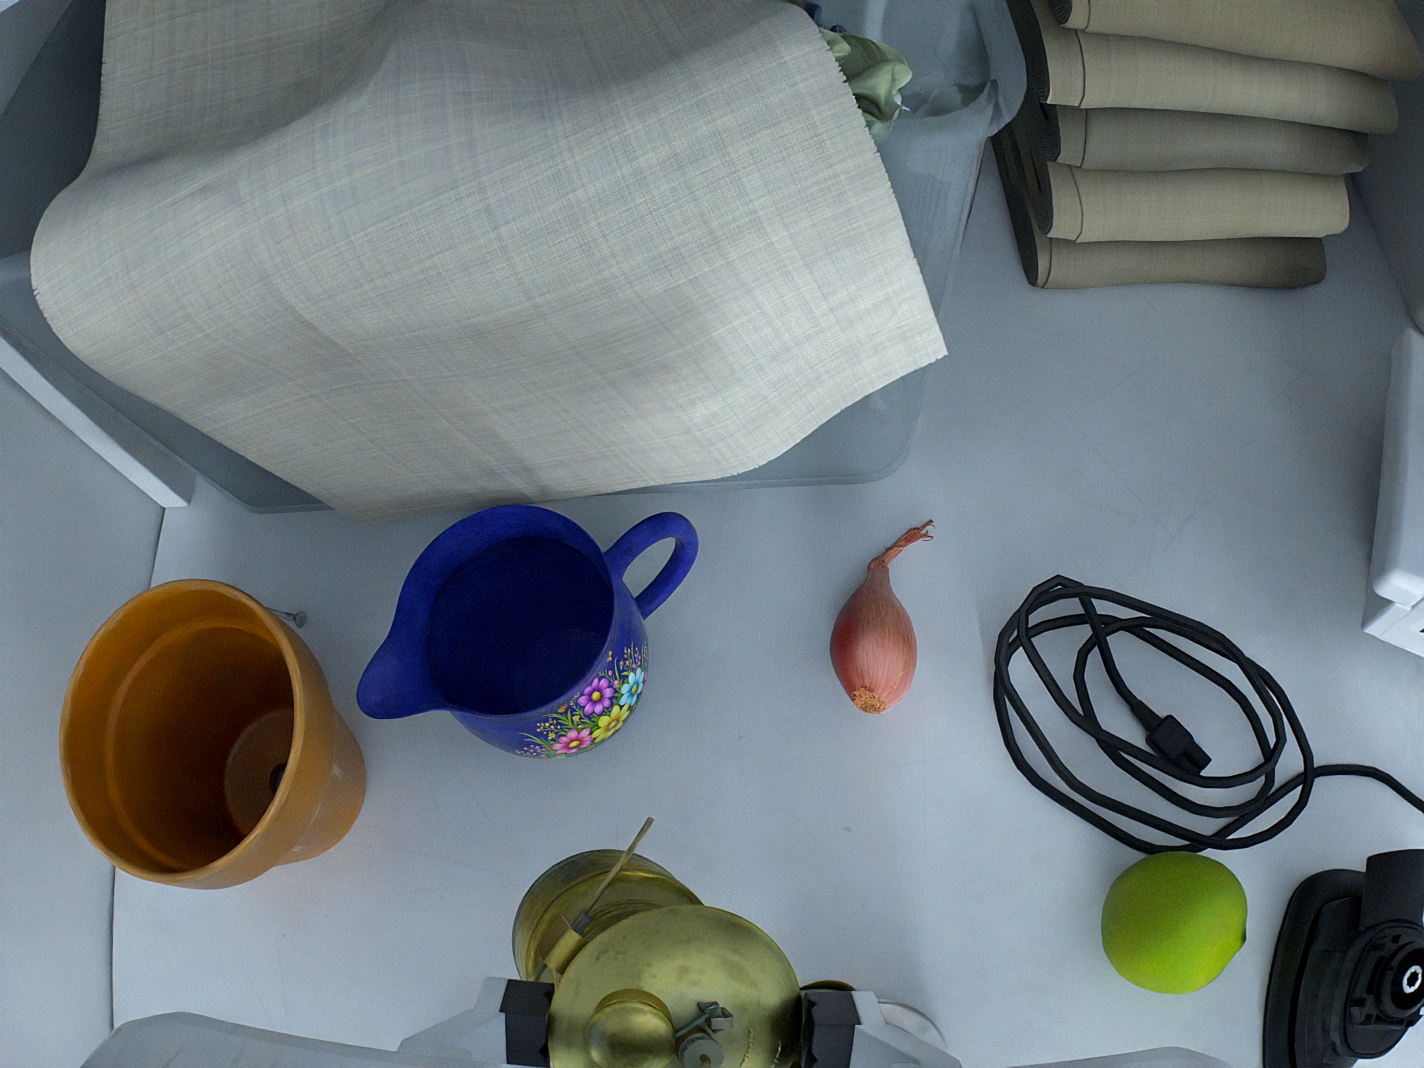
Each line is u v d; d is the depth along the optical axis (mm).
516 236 303
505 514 454
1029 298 599
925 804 495
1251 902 450
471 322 329
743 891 489
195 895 516
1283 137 458
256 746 535
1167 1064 154
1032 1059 438
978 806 491
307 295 322
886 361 403
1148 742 485
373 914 503
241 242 309
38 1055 409
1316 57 380
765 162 291
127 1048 134
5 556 463
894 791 499
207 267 314
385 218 303
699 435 401
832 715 518
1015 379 579
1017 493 552
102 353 342
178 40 376
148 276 317
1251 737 483
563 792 519
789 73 284
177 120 380
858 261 336
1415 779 456
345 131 303
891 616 494
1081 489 548
